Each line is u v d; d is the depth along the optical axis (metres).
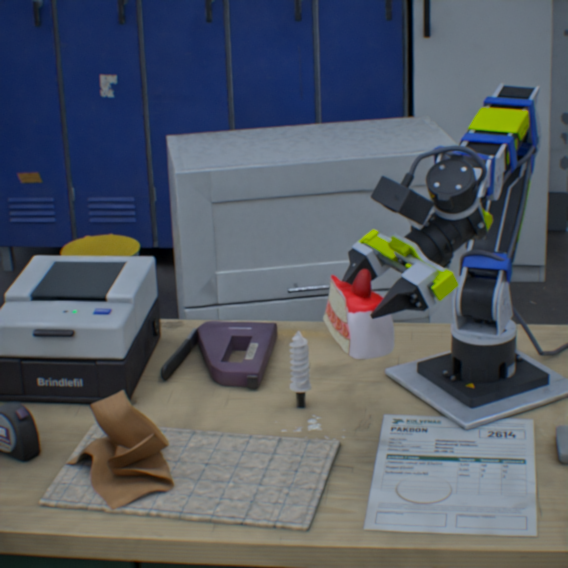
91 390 1.925
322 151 3.545
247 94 4.534
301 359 1.876
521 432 1.813
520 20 4.285
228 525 1.626
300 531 1.608
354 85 4.480
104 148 4.666
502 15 4.286
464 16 4.302
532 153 1.919
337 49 4.439
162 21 4.469
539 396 1.890
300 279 3.586
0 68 4.595
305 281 3.590
